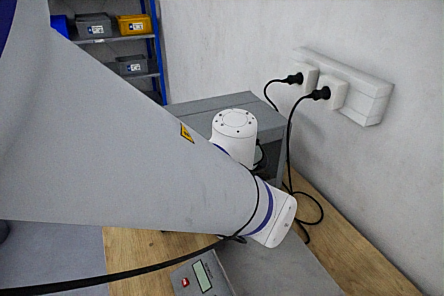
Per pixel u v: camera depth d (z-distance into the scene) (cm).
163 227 22.3
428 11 58.0
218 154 26.1
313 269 65.1
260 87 128.2
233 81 153.5
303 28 93.3
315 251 81.6
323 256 80.3
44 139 10.8
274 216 43.1
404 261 78.1
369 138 79.2
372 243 87.5
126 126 14.4
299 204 96.8
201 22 176.8
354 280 74.5
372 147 78.9
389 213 78.9
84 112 12.1
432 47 58.9
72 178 12.5
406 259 77.3
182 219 22.3
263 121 83.6
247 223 34.2
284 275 63.8
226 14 142.4
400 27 64.0
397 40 65.4
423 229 70.5
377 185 80.4
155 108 18.1
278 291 60.8
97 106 12.8
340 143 90.0
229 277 63.2
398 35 64.9
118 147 14.0
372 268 77.4
